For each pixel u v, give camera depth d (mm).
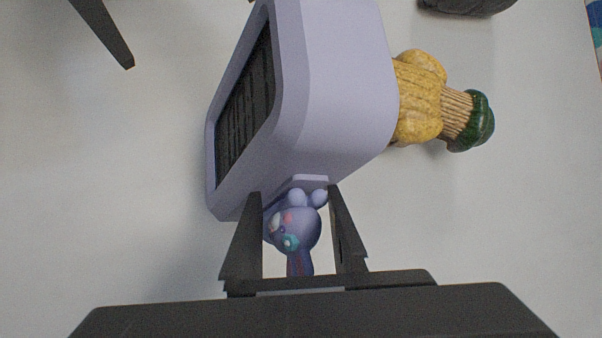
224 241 304
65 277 267
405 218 360
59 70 280
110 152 285
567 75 453
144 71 299
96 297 271
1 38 270
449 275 368
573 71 457
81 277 270
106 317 86
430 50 392
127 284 278
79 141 279
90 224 275
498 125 410
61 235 269
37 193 267
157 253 287
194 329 79
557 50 452
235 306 87
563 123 442
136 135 292
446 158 383
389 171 360
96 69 288
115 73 292
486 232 388
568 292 415
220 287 299
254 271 134
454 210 379
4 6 273
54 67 279
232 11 328
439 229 371
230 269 100
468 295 85
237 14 329
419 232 363
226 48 323
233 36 326
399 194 361
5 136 265
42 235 265
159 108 300
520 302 81
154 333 79
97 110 285
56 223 268
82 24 289
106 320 85
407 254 356
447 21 403
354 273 105
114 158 285
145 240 286
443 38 399
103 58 291
